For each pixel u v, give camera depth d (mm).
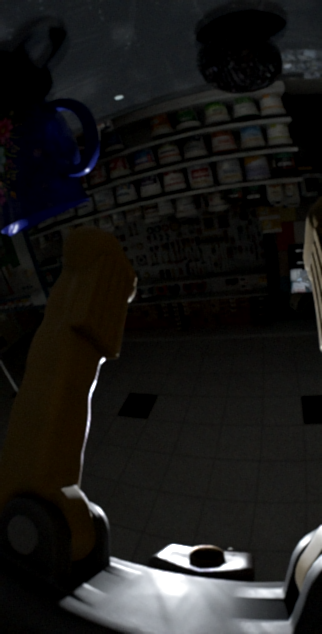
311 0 64
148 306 6065
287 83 1897
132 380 5155
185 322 5998
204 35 133
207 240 5190
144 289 5945
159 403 4407
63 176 194
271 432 3302
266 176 2508
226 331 5826
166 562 56
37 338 73
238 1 82
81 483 3192
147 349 6075
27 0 54
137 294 6043
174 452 3430
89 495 2997
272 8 85
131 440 3788
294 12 85
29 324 7812
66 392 65
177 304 5797
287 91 2144
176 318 5983
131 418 4219
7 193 183
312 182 2935
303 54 153
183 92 261
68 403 64
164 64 183
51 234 4361
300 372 4172
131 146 3085
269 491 2539
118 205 3357
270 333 5326
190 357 5409
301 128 2417
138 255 5885
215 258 5388
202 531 2312
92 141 165
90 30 105
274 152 2297
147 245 5701
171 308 5908
